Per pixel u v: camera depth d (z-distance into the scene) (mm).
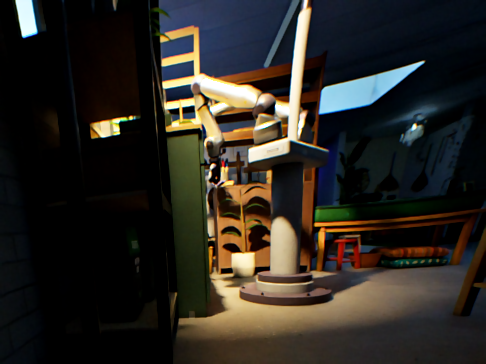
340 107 5345
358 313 1375
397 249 2597
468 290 1163
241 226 2755
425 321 1181
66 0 737
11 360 806
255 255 2829
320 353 982
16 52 712
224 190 2664
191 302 1511
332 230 2637
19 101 753
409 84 4768
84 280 572
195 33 2166
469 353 866
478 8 3438
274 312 1508
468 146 7051
